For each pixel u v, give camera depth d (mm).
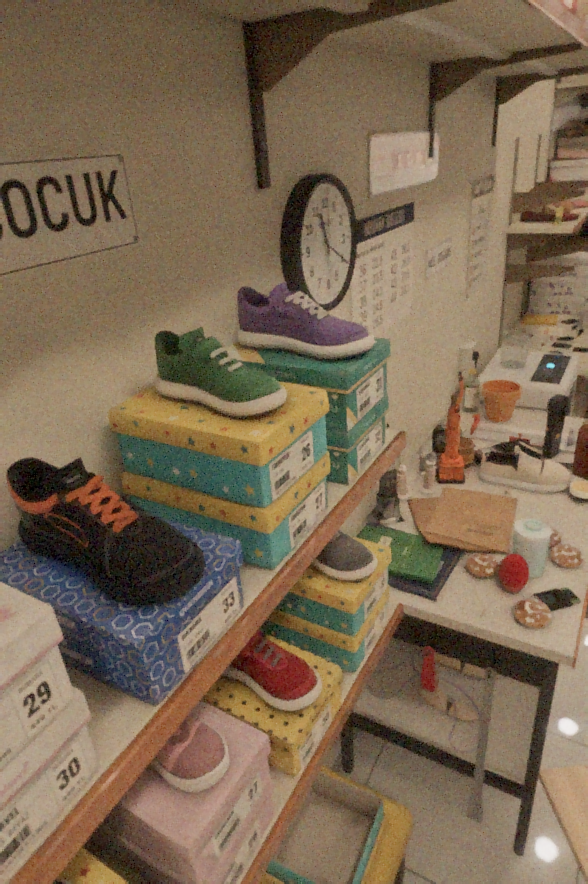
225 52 849
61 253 662
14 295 627
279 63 877
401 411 1817
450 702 1700
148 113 744
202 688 585
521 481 1755
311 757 920
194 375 708
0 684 383
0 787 402
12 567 605
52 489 570
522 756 1549
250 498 667
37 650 404
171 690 560
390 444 980
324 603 1001
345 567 993
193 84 804
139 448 734
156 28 732
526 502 1704
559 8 1011
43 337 666
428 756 1605
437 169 1712
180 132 798
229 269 943
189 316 878
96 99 674
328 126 1139
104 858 807
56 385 693
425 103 1557
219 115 861
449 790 1769
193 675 577
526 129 2693
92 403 745
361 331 820
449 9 888
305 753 897
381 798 1369
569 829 1033
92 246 697
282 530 709
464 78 1520
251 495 664
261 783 768
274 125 984
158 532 558
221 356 695
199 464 688
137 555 534
